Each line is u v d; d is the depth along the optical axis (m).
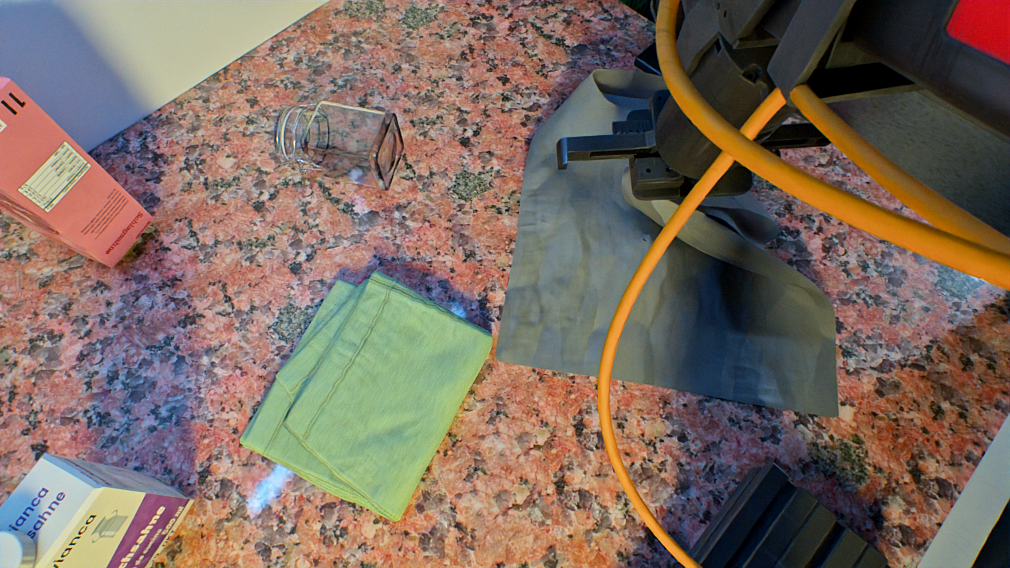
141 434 0.486
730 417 0.498
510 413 0.497
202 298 0.538
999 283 0.108
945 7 0.145
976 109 0.140
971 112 0.143
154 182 0.590
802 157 0.613
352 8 0.697
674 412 0.499
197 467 0.476
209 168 0.599
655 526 0.306
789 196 0.593
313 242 0.564
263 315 0.532
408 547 0.452
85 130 0.587
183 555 0.449
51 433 0.486
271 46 0.670
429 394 0.481
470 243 0.566
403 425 0.472
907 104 1.155
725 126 0.146
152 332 0.524
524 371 0.512
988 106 0.137
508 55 0.669
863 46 0.174
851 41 0.179
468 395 0.503
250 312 0.533
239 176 0.595
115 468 0.421
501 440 0.487
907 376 0.515
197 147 0.609
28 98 0.406
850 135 0.160
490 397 0.502
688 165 0.333
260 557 0.449
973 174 1.156
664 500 0.469
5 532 0.328
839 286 0.551
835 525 0.432
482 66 0.662
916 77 0.156
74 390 0.501
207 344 0.519
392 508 0.447
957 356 0.523
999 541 1.184
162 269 0.550
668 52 0.169
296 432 0.472
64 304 0.534
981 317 0.539
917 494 0.474
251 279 0.547
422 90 0.646
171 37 0.588
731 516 0.429
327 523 0.459
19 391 0.500
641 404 0.501
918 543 0.459
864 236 0.574
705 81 0.270
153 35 0.574
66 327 0.525
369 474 0.455
